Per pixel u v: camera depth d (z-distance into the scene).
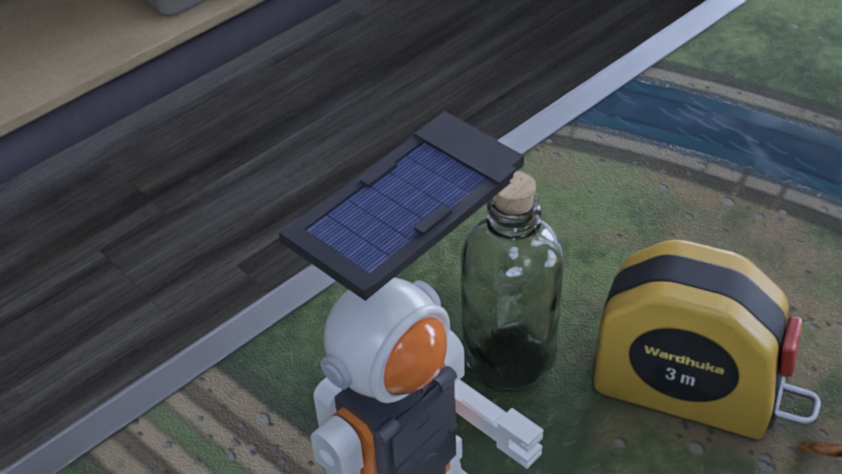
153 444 0.458
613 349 0.441
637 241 0.527
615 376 0.452
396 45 2.158
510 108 2.012
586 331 0.490
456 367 0.369
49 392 1.608
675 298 0.412
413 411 0.346
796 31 0.637
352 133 1.981
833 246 0.520
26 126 1.898
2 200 1.895
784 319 0.424
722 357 0.420
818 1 0.656
